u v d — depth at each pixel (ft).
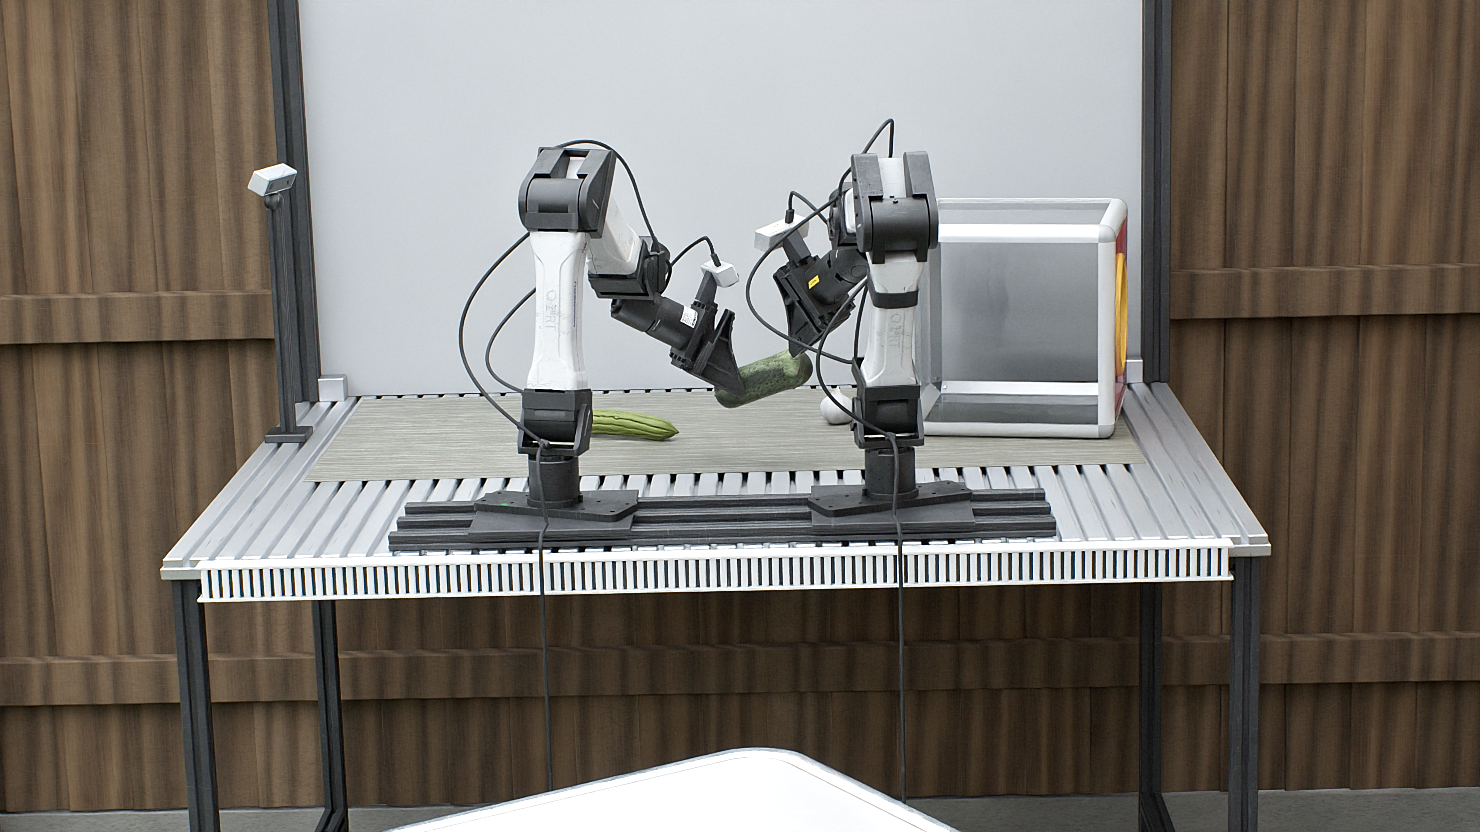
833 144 13.573
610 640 14.585
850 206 11.177
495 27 13.471
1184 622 14.481
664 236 13.683
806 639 14.556
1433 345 14.119
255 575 10.767
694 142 13.580
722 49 13.479
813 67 13.492
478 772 14.759
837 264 11.577
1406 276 13.928
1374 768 14.627
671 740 14.694
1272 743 14.625
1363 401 14.190
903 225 10.489
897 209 10.499
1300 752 14.616
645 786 6.967
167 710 14.734
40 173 14.109
